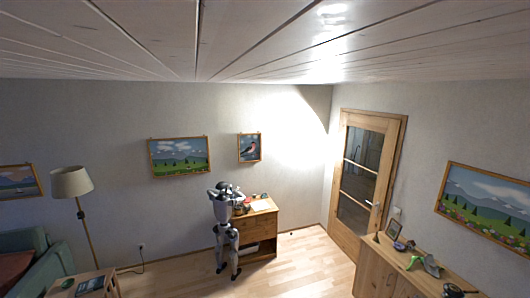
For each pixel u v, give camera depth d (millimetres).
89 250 2555
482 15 250
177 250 2953
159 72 1119
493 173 1426
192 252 3032
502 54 501
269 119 2846
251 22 284
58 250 2273
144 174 2514
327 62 669
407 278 1671
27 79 1933
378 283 1975
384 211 2339
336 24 289
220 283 2579
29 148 2082
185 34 348
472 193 1556
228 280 2621
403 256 1895
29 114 2008
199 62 699
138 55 567
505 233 1403
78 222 2424
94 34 354
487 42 383
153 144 2437
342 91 2839
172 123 2454
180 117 2464
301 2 218
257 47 447
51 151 2148
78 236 2467
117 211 2532
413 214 2029
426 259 1788
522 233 1327
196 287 2524
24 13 258
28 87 1951
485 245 1522
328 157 3292
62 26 310
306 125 3067
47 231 2345
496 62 634
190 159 2631
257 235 2761
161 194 2651
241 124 2736
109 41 404
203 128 2589
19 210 2202
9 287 1945
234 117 2678
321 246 3211
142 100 2286
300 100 2919
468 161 1573
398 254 1917
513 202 1353
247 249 2883
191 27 309
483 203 1499
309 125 3084
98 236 2543
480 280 1570
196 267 2809
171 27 310
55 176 1941
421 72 977
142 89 2257
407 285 1683
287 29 314
